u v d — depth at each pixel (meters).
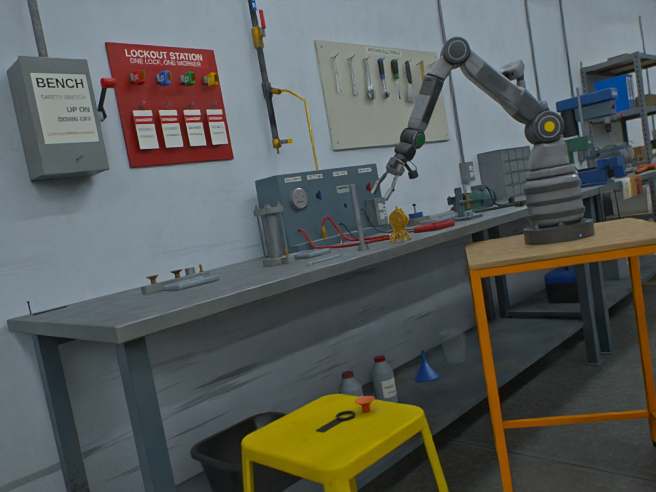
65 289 1.760
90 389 1.795
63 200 1.772
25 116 1.634
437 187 3.205
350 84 2.719
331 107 2.618
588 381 2.736
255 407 2.236
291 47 2.487
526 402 2.623
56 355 1.631
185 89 2.088
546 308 3.366
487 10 3.730
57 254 1.750
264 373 2.277
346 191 2.368
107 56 1.900
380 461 1.813
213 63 2.181
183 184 2.072
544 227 1.736
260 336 2.274
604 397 2.522
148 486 1.229
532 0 4.215
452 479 2.063
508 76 2.142
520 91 1.699
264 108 2.360
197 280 1.590
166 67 2.039
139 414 1.198
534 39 4.199
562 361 3.077
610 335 3.082
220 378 2.132
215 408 2.109
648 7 6.264
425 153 3.144
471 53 1.701
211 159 2.149
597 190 2.849
